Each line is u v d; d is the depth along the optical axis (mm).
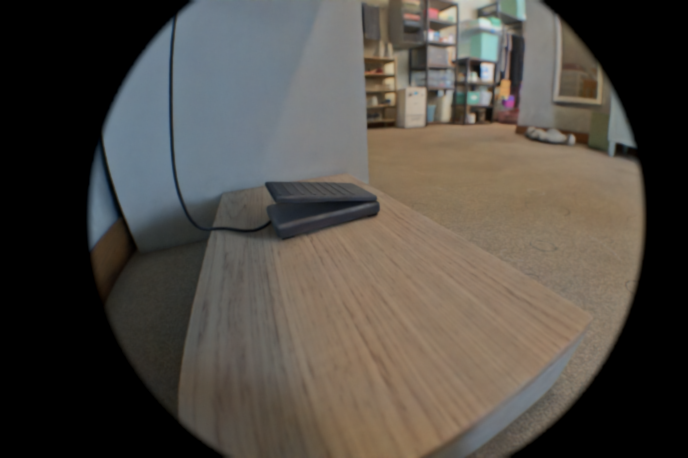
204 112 436
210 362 147
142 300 337
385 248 272
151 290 361
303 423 115
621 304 278
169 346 264
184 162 451
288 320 183
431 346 157
